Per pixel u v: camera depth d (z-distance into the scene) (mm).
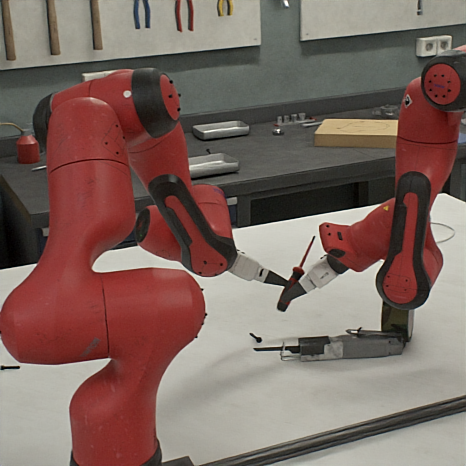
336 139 3316
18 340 1087
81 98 1216
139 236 1660
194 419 1576
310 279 1792
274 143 3410
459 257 2253
